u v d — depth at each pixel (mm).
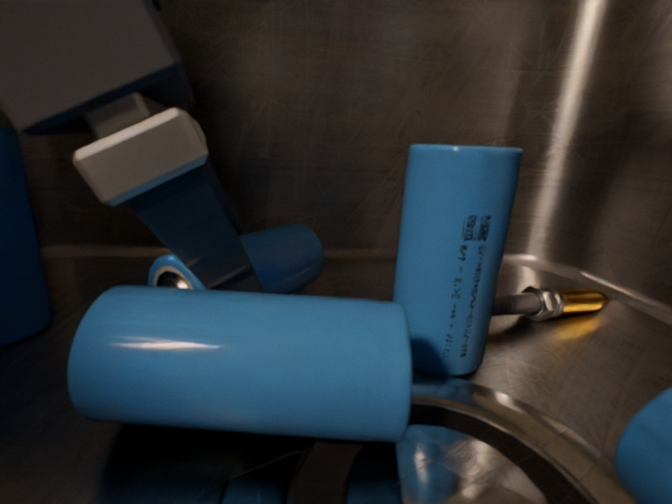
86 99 66
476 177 96
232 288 104
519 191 230
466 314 108
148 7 65
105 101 68
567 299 157
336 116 212
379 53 206
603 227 200
